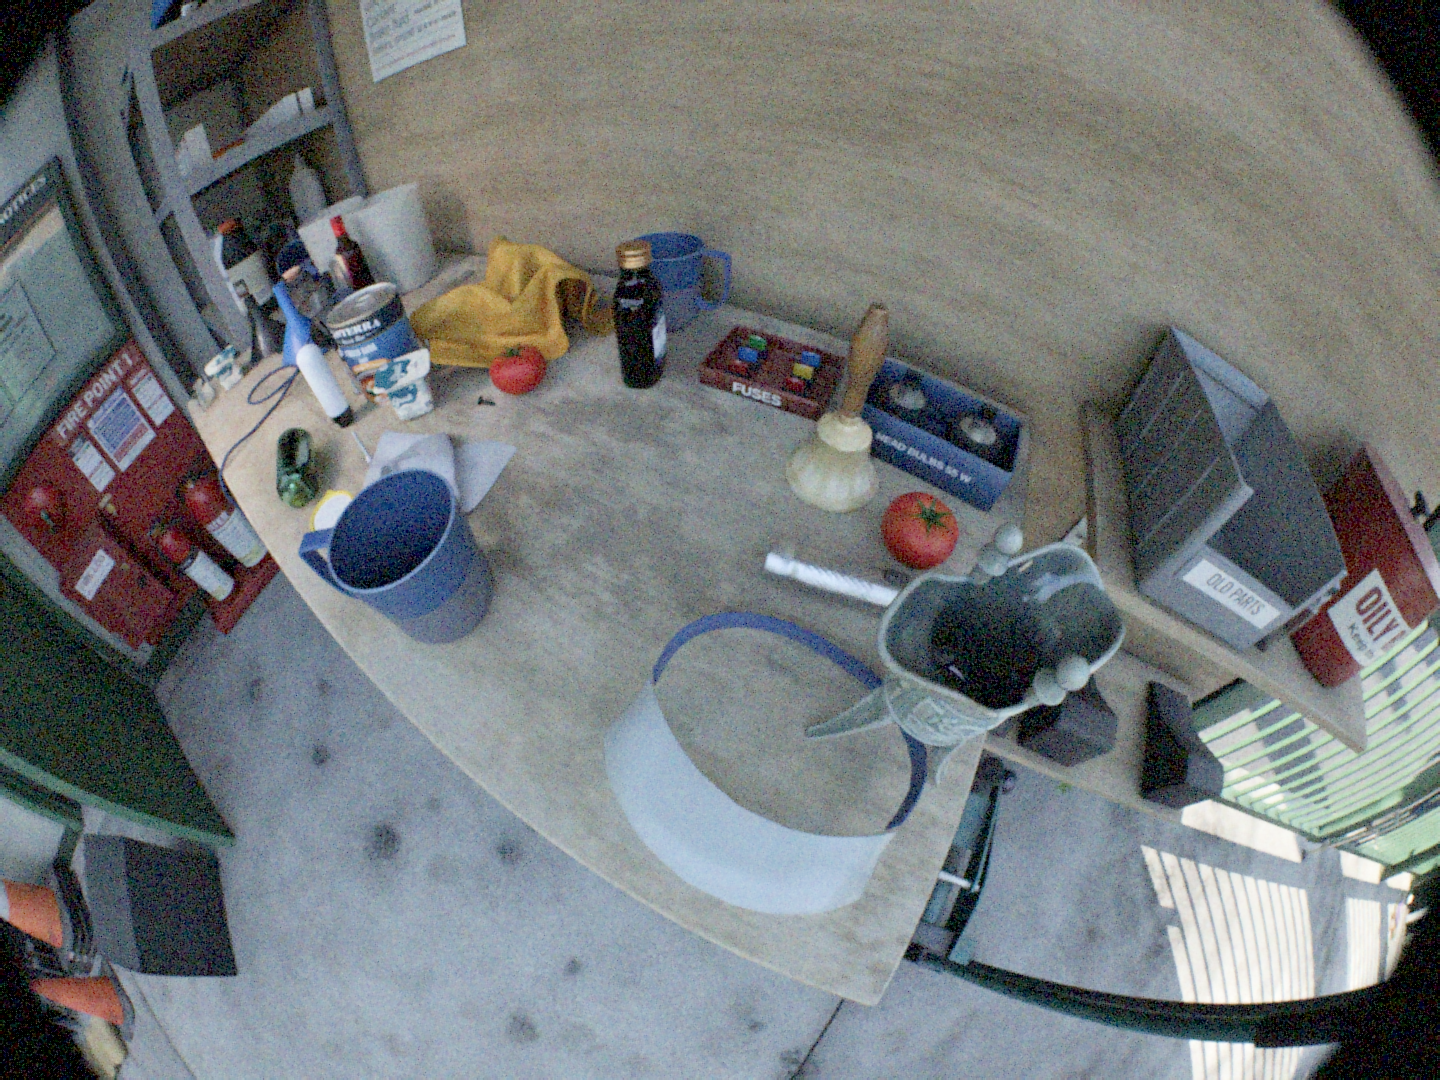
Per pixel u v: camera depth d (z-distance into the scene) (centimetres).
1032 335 39.9
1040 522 54.7
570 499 38.1
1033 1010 60.2
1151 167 21.5
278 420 46.7
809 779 25.5
